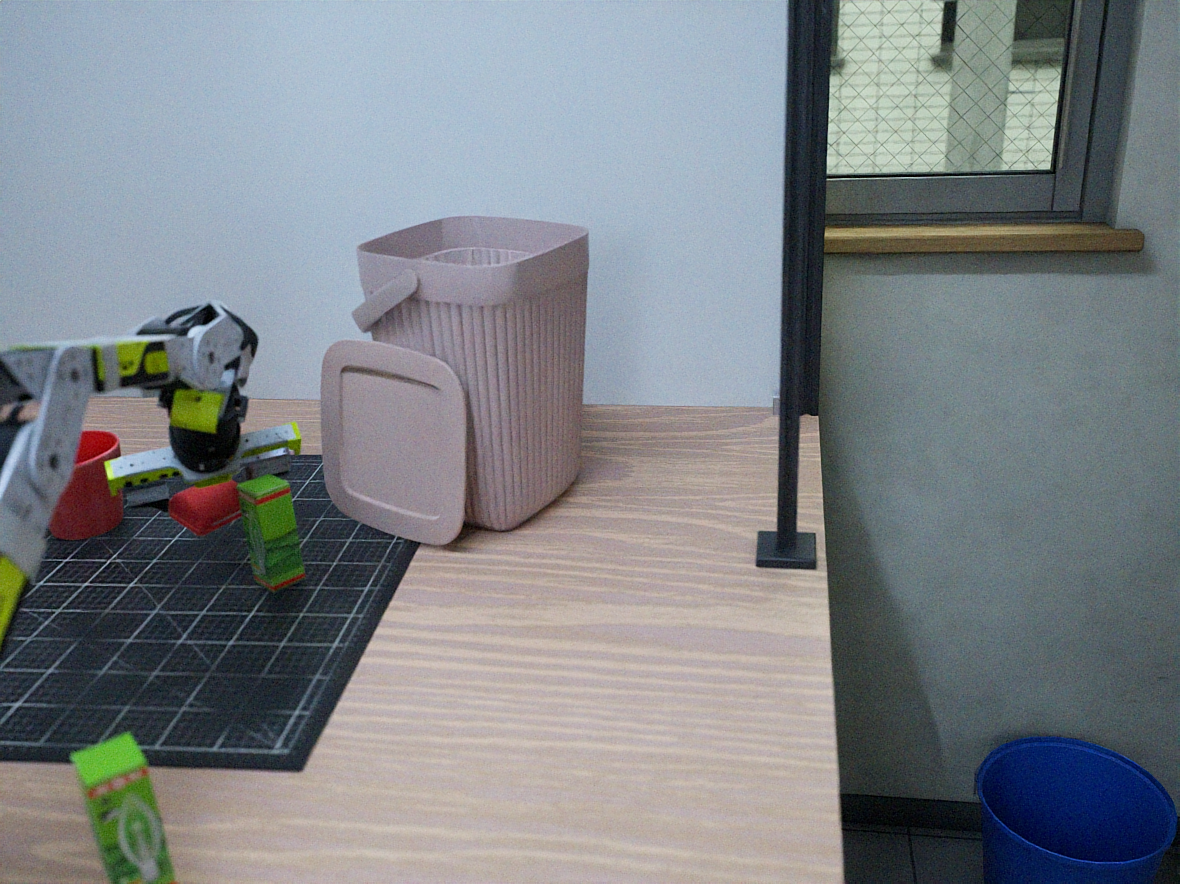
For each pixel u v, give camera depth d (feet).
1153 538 5.253
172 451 3.564
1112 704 5.640
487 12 4.469
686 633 3.299
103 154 4.985
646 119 4.532
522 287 3.551
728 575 3.600
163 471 3.551
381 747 2.875
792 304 3.347
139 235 5.114
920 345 5.062
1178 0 4.355
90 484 3.946
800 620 3.335
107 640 3.400
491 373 3.621
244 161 4.888
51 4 4.751
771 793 2.647
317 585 3.651
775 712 2.932
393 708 3.027
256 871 2.492
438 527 3.810
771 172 4.534
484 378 3.632
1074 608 5.462
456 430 3.664
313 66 4.671
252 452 3.674
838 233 4.884
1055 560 5.377
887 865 5.884
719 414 4.890
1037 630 5.541
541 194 4.728
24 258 5.260
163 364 2.916
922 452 5.265
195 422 3.266
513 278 3.509
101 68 4.827
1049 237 4.691
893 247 4.810
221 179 4.939
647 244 4.738
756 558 3.623
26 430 2.379
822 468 5.378
